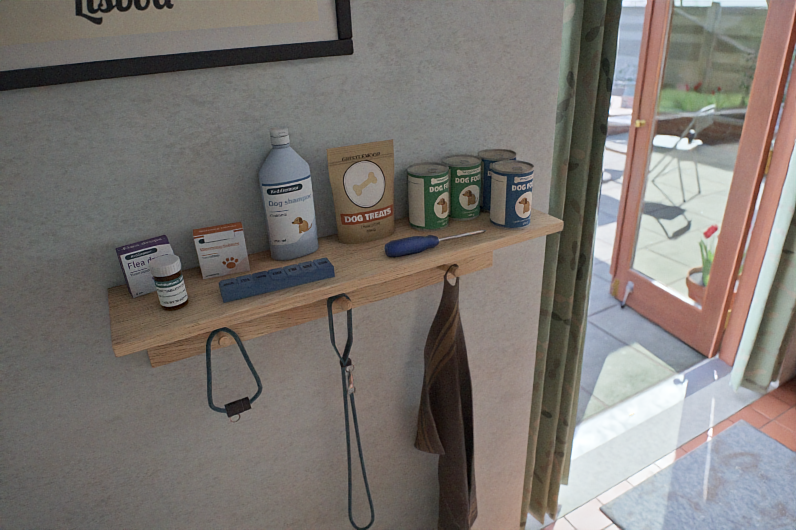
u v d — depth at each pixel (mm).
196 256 887
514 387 1432
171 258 751
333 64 877
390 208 957
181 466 1025
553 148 1208
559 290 1409
